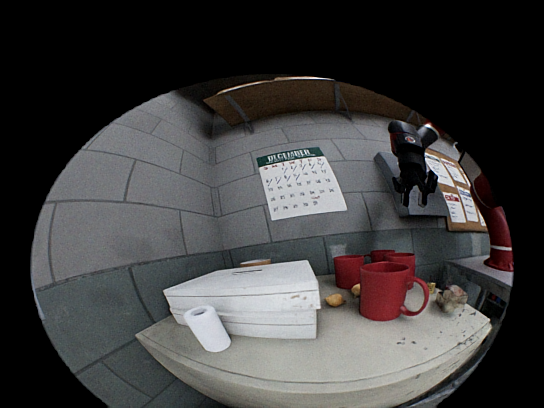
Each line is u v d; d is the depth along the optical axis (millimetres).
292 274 216
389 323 143
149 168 217
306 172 441
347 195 432
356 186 409
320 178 435
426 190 122
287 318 161
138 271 241
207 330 143
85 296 98
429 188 111
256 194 522
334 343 141
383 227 424
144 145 142
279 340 170
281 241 548
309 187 459
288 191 484
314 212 483
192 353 142
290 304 175
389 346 100
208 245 519
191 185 417
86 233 105
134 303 213
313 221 496
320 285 390
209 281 255
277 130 387
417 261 404
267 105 223
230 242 607
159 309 276
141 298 235
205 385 137
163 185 293
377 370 73
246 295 183
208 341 144
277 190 493
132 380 90
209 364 121
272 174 477
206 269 491
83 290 96
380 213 413
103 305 135
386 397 53
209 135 438
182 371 138
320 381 83
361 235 459
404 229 396
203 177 480
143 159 177
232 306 194
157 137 162
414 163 106
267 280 201
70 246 69
